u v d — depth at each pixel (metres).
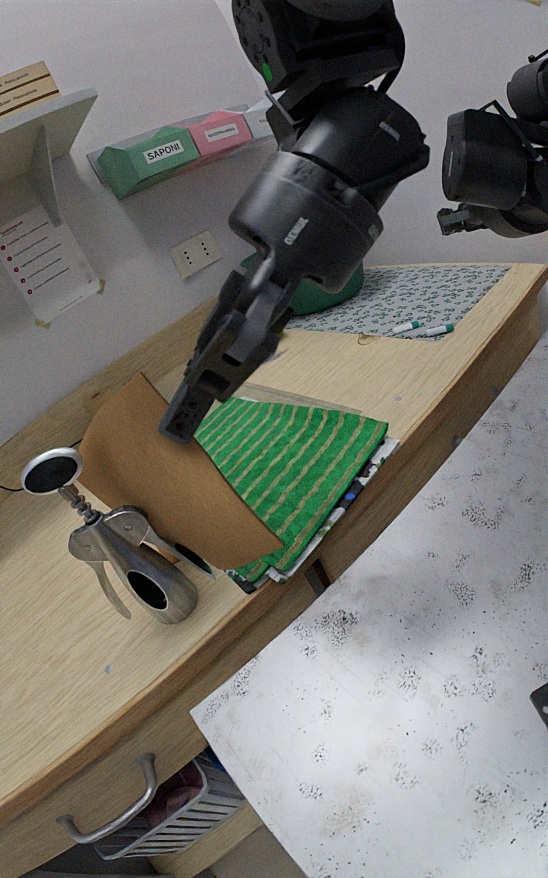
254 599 0.322
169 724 0.324
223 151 0.676
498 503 0.301
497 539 0.277
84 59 0.536
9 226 0.592
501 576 0.253
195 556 0.324
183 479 0.255
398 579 0.292
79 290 0.708
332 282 0.186
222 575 0.352
